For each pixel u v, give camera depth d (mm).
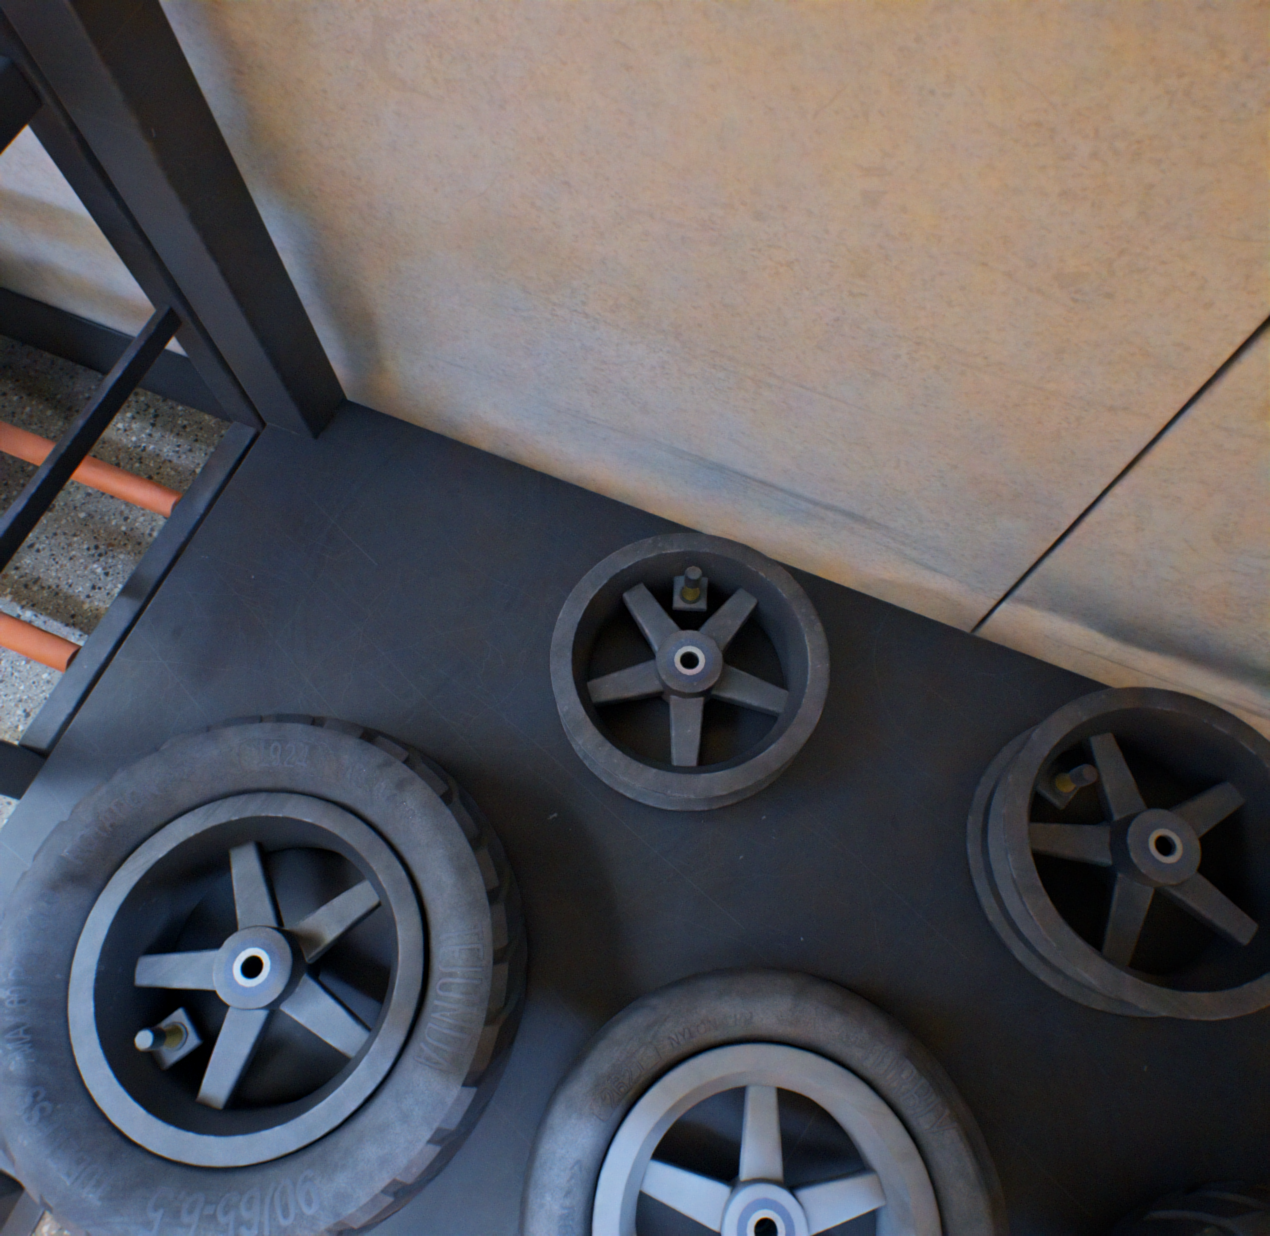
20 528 624
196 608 638
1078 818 590
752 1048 491
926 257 423
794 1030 491
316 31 448
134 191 486
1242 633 578
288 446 683
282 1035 544
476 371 666
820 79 368
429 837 496
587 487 757
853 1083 486
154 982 507
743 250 463
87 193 585
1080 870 579
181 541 782
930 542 628
